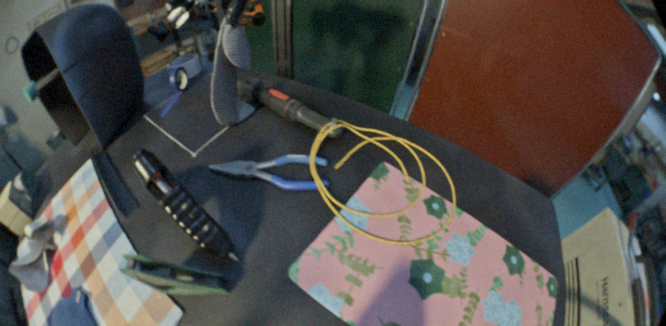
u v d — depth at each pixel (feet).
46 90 0.564
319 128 1.029
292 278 0.636
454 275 0.648
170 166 0.903
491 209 0.859
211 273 0.537
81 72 0.576
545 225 0.788
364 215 0.810
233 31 0.800
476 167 1.047
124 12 4.311
